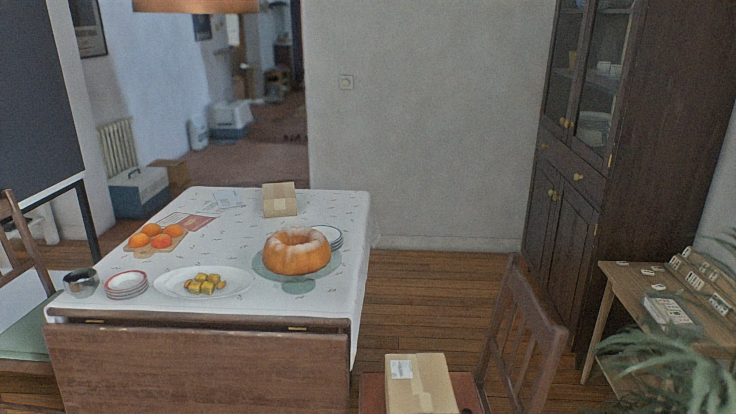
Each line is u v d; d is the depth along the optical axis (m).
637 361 1.988
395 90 2.961
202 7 1.203
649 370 1.036
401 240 3.349
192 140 5.612
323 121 3.057
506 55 2.852
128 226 3.690
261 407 1.449
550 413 2.015
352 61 2.907
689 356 0.855
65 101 2.230
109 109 4.086
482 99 2.957
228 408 1.456
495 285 2.950
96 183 3.474
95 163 3.456
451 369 2.256
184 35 5.472
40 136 2.085
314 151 3.137
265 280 1.556
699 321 1.510
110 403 1.472
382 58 2.892
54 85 2.157
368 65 2.912
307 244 1.410
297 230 1.515
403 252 3.340
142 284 1.451
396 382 1.340
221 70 6.644
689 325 1.490
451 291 2.882
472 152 3.089
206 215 2.040
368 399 1.451
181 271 1.555
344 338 1.346
